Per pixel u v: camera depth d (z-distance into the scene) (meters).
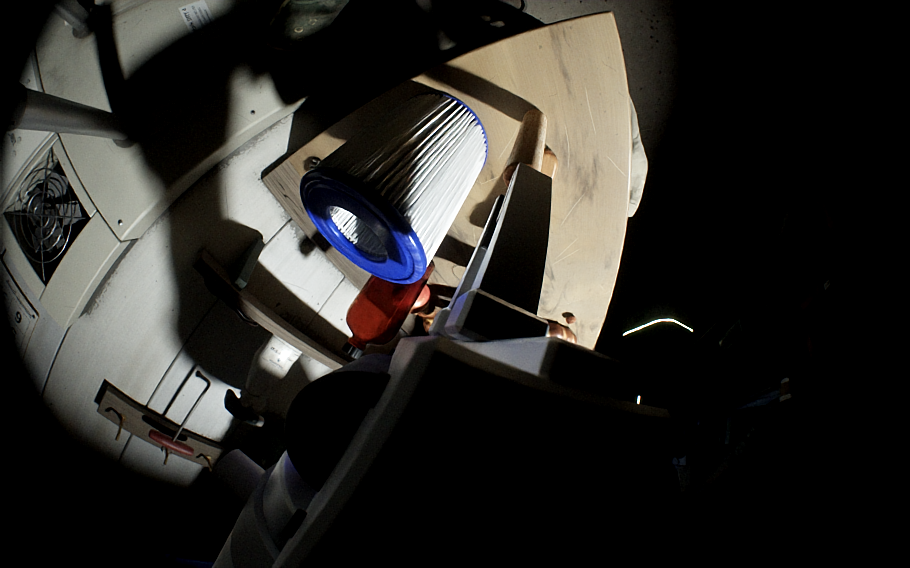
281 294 0.421
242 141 0.331
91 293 0.103
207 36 0.203
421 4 0.737
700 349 0.815
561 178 0.189
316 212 0.155
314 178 0.122
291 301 0.437
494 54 0.145
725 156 0.424
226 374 0.301
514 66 0.145
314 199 0.141
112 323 0.143
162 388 0.189
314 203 0.146
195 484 0.143
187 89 0.201
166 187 0.196
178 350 0.238
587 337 0.348
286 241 0.437
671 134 0.567
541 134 0.132
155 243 0.232
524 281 0.060
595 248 0.217
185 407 0.212
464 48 0.818
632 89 0.574
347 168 0.119
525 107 0.164
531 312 0.055
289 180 0.423
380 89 0.640
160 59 0.153
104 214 0.120
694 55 0.325
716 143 0.433
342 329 0.532
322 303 0.496
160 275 0.235
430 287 0.506
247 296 0.294
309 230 0.459
